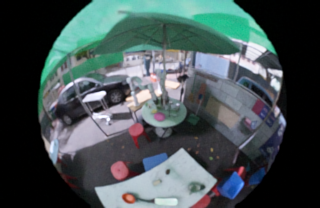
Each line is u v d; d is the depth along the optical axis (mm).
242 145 980
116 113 2231
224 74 5113
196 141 1498
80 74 2502
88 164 769
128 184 395
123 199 215
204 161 1095
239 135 1078
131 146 1409
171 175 511
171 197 312
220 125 1559
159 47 1234
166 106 1262
